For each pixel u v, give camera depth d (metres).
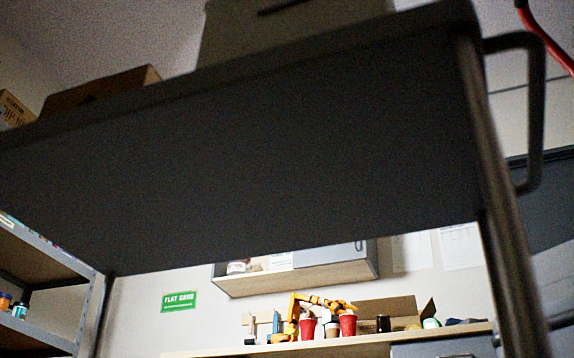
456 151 0.809
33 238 2.340
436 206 0.950
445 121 0.750
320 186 0.903
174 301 3.141
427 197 0.925
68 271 2.674
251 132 0.783
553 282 1.039
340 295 2.752
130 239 1.094
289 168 0.860
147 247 1.124
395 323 2.232
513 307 0.421
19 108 2.497
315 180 0.888
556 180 2.708
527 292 0.419
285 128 0.773
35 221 1.039
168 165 0.861
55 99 1.011
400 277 2.679
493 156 0.501
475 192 0.908
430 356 1.832
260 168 0.862
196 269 3.215
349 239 1.068
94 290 3.364
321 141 0.797
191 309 3.065
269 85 0.698
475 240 2.628
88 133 0.793
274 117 0.753
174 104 0.734
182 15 2.935
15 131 0.850
